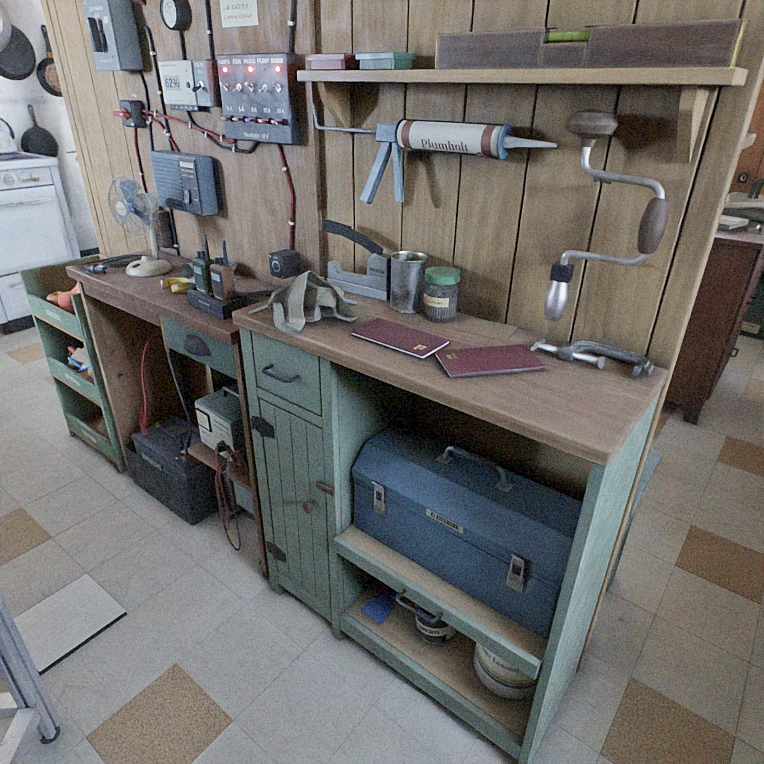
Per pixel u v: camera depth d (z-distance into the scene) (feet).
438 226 3.683
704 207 2.691
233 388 5.362
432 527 3.589
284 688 4.298
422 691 4.291
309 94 3.863
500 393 2.804
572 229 3.132
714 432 7.601
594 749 3.930
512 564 3.225
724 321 7.042
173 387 6.623
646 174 2.795
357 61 3.455
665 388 3.156
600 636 4.742
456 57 3.016
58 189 10.028
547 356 3.199
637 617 4.918
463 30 3.098
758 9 2.305
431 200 3.641
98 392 6.083
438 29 3.185
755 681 4.398
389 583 3.790
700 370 7.446
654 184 2.637
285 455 4.099
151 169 5.423
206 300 4.209
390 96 3.540
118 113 5.065
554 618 2.995
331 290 3.539
